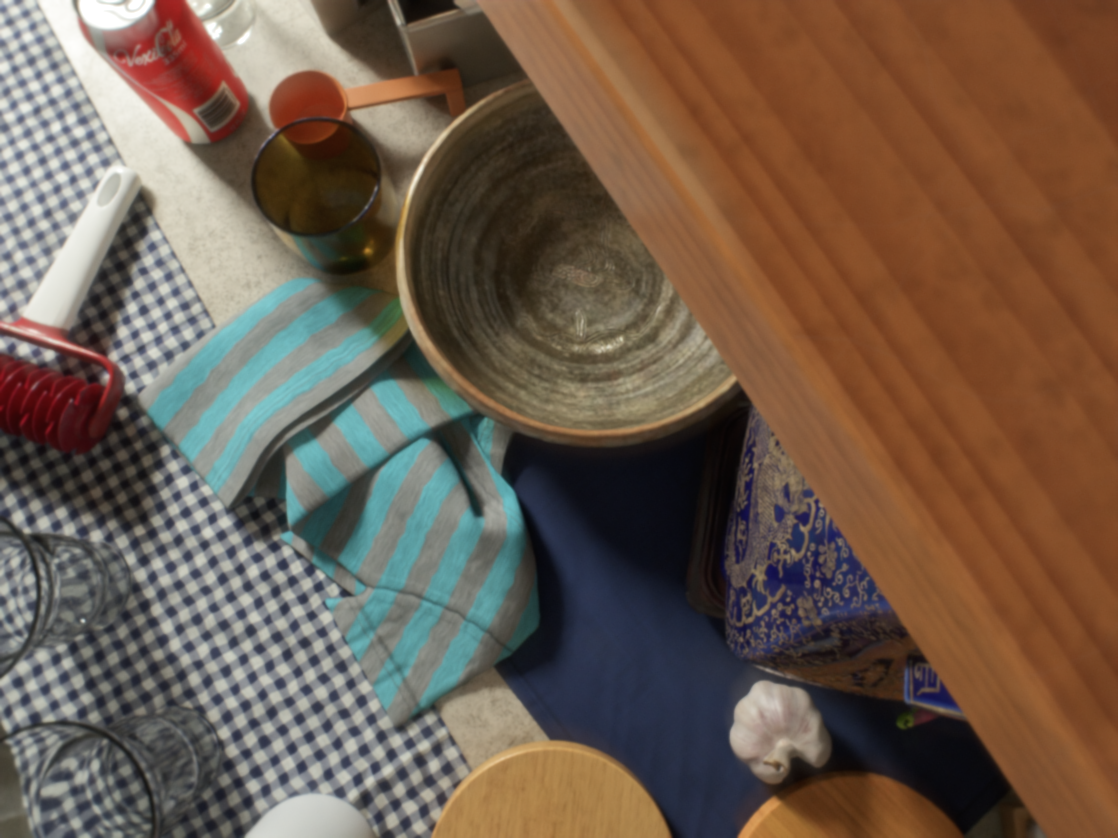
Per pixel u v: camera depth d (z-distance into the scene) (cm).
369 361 45.8
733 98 6.7
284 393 45.0
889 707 45.1
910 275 6.4
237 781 43.8
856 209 6.5
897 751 44.6
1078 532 6.1
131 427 47.4
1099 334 6.4
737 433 45.3
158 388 46.5
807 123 6.7
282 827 38.4
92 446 46.2
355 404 45.6
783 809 42.6
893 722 44.9
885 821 42.8
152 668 44.9
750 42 6.8
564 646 45.4
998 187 6.6
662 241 7.7
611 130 7.2
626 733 44.5
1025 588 6.0
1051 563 6.0
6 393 43.3
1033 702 6.0
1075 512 6.1
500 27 8.5
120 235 49.7
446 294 45.3
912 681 24.8
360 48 52.6
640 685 45.0
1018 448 6.2
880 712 45.0
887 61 6.8
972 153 6.6
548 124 47.1
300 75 48.7
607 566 46.3
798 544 28.7
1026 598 6.0
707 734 44.6
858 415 6.2
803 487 29.1
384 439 44.8
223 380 46.5
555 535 46.5
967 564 6.0
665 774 44.2
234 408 45.9
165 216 50.1
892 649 25.1
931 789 44.3
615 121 7.0
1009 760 7.0
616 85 6.7
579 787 42.4
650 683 45.1
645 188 7.3
